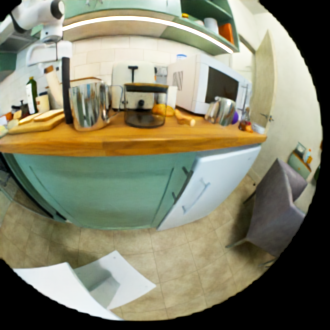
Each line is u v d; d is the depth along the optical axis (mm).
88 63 534
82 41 432
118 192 303
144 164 244
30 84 292
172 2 166
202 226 627
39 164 208
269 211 173
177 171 274
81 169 231
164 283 205
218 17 226
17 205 461
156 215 437
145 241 570
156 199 355
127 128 230
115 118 297
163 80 663
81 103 172
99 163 227
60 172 239
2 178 197
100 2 134
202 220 684
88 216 405
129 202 344
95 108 190
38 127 202
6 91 370
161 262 390
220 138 214
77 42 426
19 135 184
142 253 472
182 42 505
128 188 297
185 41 478
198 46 496
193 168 275
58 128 227
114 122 265
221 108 260
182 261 368
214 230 552
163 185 312
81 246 444
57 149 173
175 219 494
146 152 202
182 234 598
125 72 291
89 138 183
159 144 197
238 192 860
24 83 440
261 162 857
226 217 630
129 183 285
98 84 173
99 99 189
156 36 480
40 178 246
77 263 287
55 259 228
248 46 437
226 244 371
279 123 506
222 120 268
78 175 250
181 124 273
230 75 296
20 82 415
